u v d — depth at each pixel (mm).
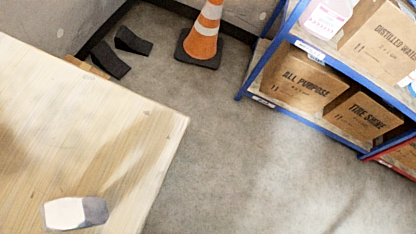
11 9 563
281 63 1001
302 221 1089
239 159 1157
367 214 1191
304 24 834
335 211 1153
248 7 1283
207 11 1099
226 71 1374
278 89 1152
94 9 1047
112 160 155
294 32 828
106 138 160
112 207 142
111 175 150
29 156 140
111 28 1315
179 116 181
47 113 156
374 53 780
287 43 1005
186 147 1120
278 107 1224
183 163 1083
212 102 1260
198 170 1085
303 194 1155
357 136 1232
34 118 152
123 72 1194
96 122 163
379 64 809
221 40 1446
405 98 874
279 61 1028
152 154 164
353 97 1030
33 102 156
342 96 1121
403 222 1228
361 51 799
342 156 1322
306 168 1225
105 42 1147
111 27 1309
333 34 823
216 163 1121
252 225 1029
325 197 1176
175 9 1467
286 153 1235
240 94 1241
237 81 1361
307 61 959
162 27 1411
